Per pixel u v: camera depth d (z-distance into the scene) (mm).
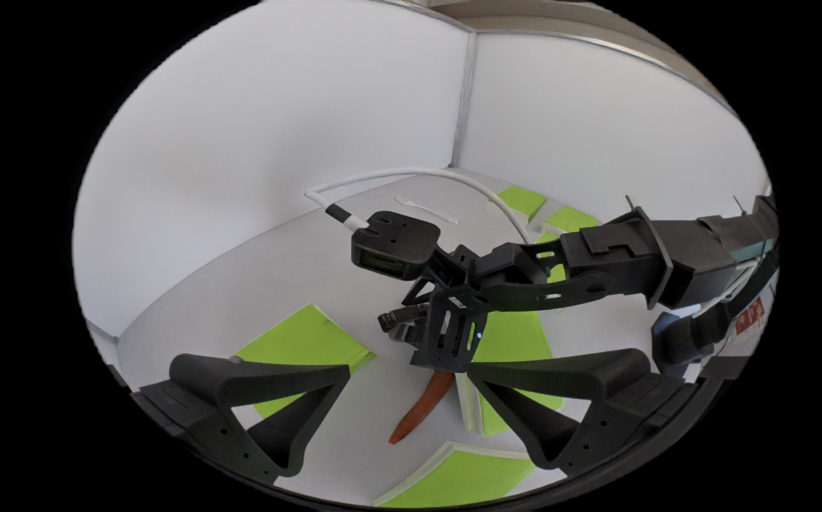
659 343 191
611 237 93
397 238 122
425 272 130
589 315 274
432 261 132
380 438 127
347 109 339
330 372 63
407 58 296
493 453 96
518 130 524
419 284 224
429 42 270
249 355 160
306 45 139
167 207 176
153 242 169
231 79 113
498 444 117
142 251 147
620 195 439
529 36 207
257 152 273
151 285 177
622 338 228
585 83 268
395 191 565
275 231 402
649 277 74
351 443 114
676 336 164
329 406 51
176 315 189
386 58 269
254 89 166
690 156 187
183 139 133
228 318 224
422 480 57
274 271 314
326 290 297
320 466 66
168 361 107
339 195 503
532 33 188
